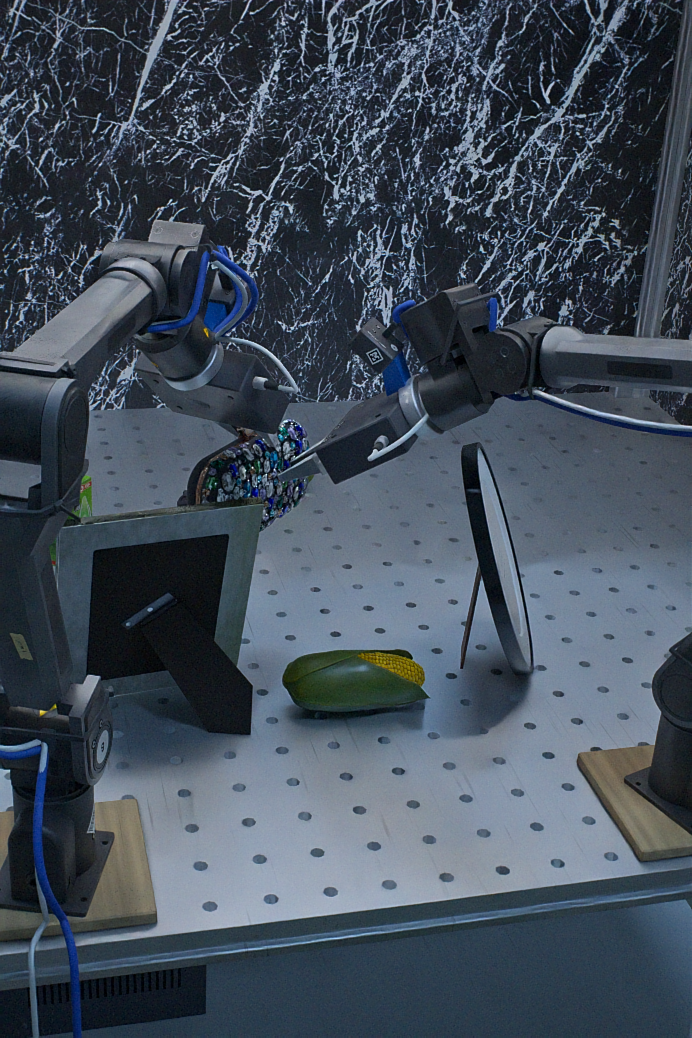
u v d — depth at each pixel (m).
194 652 1.315
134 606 1.297
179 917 1.103
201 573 1.298
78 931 1.079
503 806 1.257
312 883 1.149
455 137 2.003
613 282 2.168
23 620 0.962
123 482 1.833
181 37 1.850
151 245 1.144
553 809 1.258
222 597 1.336
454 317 1.255
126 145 1.895
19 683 1.010
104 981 1.841
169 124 1.897
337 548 1.708
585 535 1.771
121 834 1.171
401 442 1.272
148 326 1.116
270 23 1.870
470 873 1.172
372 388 2.147
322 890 1.142
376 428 1.283
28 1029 1.847
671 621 1.583
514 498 1.860
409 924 1.165
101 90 1.855
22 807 1.080
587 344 1.179
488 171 2.038
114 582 1.266
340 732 1.348
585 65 2.003
